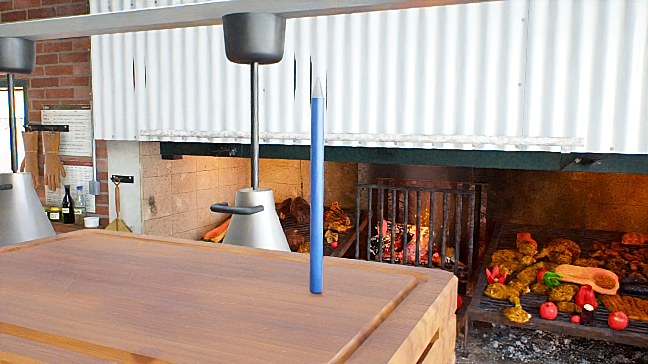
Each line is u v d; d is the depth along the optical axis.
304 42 2.410
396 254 3.187
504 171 3.188
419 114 2.219
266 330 0.301
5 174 0.975
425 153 2.463
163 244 0.512
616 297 2.369
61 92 3.216
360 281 0.397
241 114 2.581
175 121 2.756
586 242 2.854
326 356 0.268
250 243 0.742
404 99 2.233
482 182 3.247
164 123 2.791
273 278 0.403
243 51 0.720
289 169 3.806
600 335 2.199
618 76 1.910
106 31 0.869
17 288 0.372
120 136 2.938
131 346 0.277
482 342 2.610
